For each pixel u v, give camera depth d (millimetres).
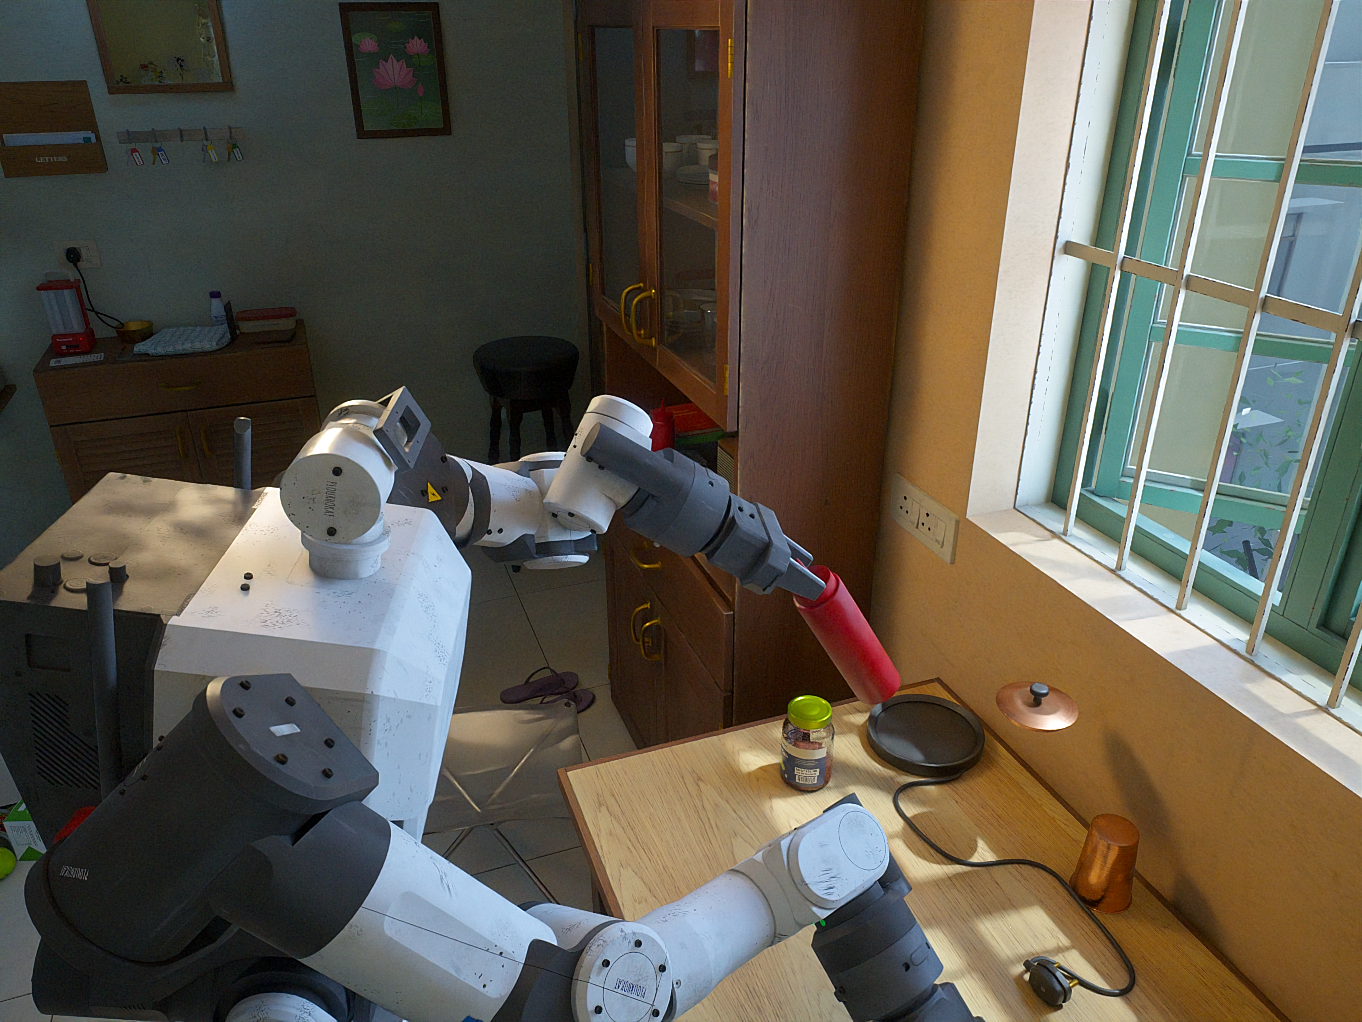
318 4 3042
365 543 725
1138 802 1317
